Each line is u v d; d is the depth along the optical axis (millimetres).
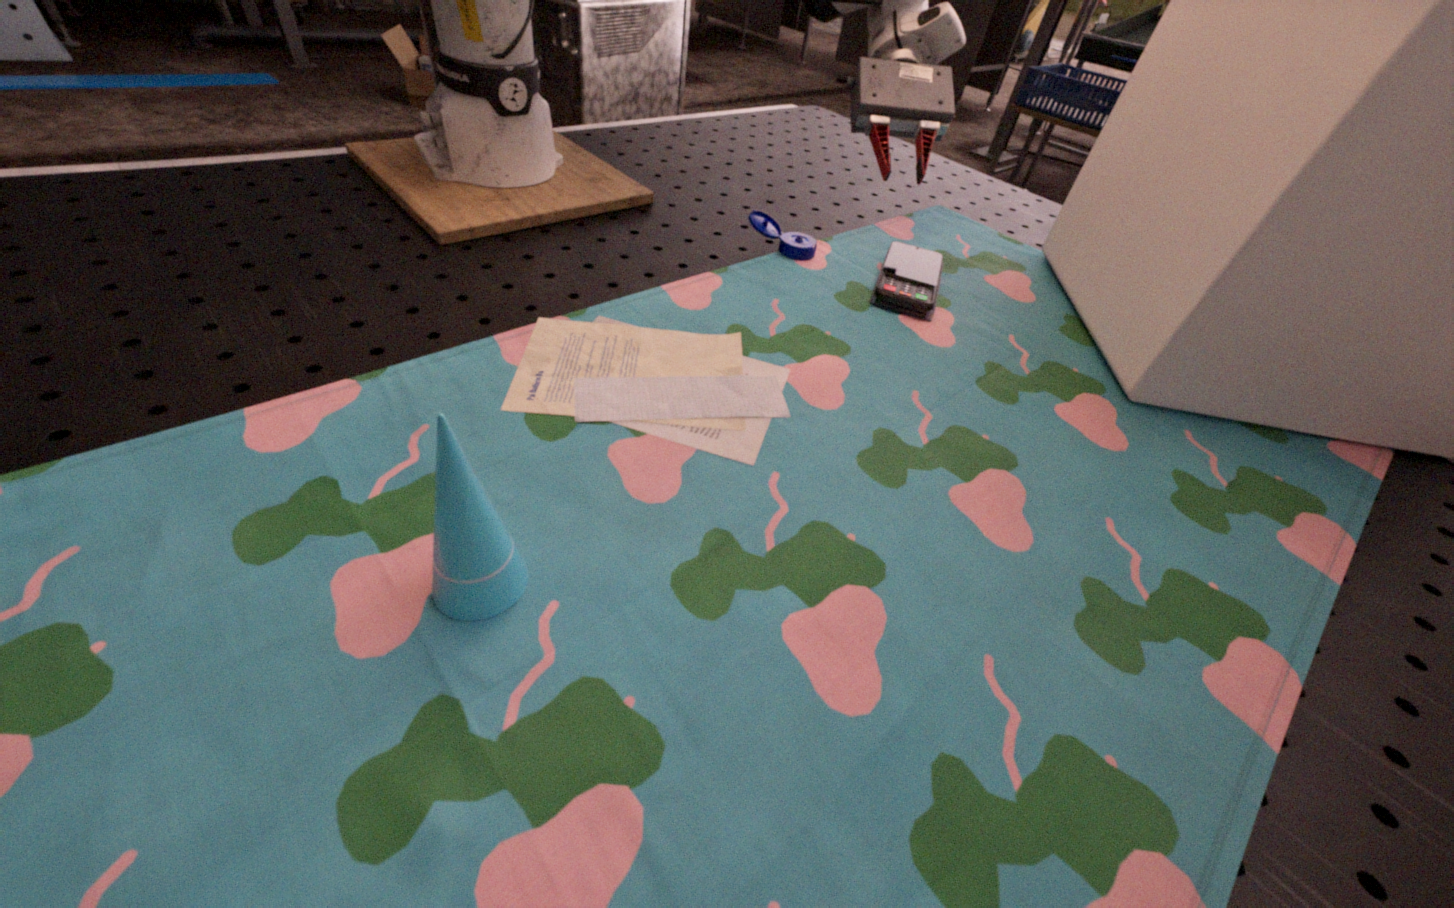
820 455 525
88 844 277
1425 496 597
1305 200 502
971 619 421
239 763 304
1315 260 531
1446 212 497
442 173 797
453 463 313
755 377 594
